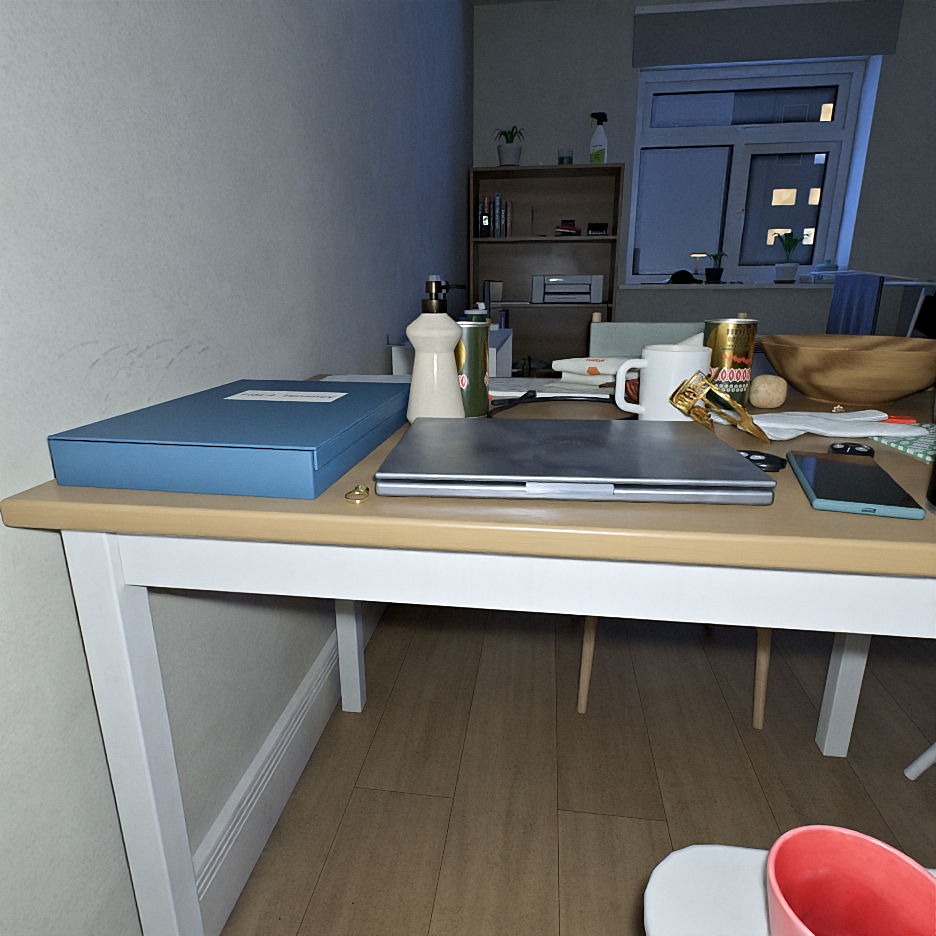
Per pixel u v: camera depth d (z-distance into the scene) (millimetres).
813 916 435
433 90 2320
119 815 638
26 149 544
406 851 1026
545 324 3697
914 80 3134
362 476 572
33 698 572
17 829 559
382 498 513
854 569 429
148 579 564
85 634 576
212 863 869
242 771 987
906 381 820
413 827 1071
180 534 498
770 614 490
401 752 1243
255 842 1002
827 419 743
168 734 646
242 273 932
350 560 529
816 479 521
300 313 1154
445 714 1352
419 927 905
